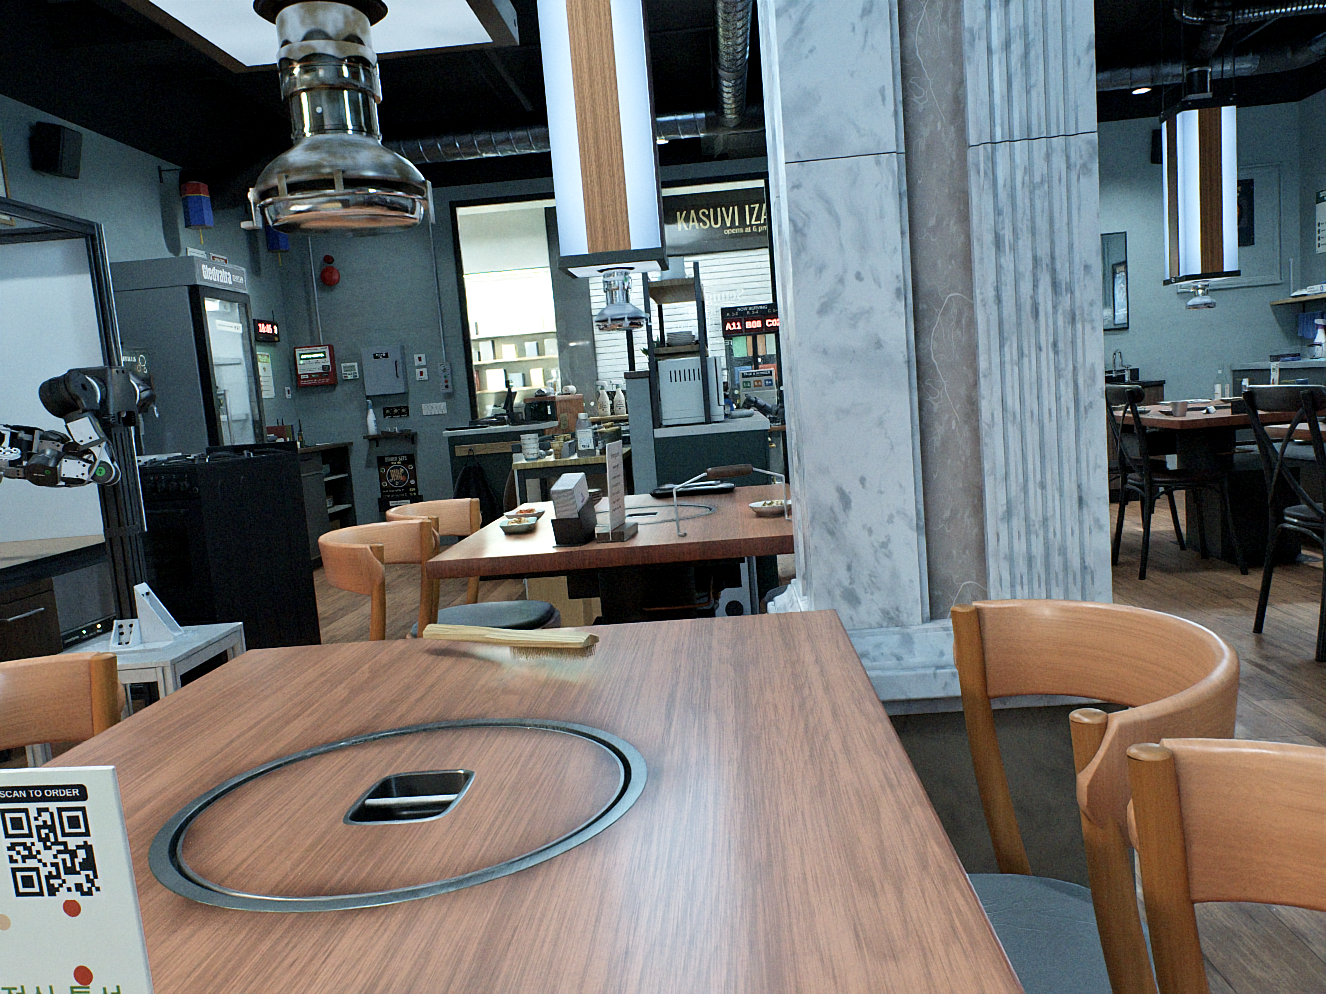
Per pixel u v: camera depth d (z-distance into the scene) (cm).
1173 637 108.4
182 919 70.7
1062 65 144.9
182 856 81.3
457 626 139.3
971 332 152.7
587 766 93.3
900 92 147.5
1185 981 77.1
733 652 128.2
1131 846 86.1
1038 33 144.6
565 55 252.9
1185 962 76.8
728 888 68.4
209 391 562.1
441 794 95.2
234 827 86.2
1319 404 340.5
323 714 116.2
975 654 126.1
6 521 355.1
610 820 80.6
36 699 138.4
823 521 153.9
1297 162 762.9
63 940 36.0
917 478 153.5
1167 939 77.0
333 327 814.7
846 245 149.2
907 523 153.2
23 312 346.9
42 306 346.5
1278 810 73.9
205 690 131.3
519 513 282.2
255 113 780.5
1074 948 109.6
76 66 572.6
